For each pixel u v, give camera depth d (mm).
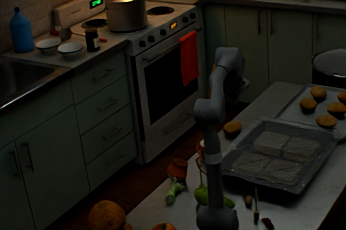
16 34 3484
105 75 3468
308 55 4082
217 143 1625
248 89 4478
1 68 3416
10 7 3554
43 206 3265
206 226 1740
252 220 1899
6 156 2968
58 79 3140
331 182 2048
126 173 3972
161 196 2071
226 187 2085
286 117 2512
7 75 3454
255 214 1894
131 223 1944
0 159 2937
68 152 3370
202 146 2249
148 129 3888
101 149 3625
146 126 3862
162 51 3770
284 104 2585
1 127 2908
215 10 4346
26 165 3101
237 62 1717
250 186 2064
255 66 4359
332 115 2490
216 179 1668
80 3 3999
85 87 3401
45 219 3296
